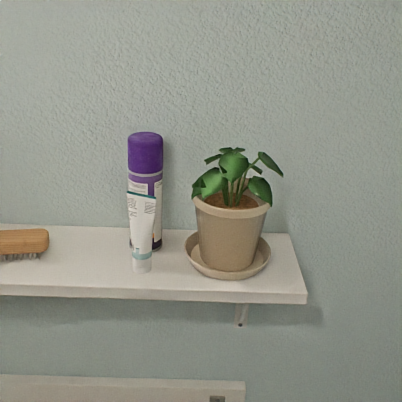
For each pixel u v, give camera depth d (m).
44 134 0.705
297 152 0.719
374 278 0.821
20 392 0.906
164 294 0.647
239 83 0.673
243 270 0.679
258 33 0.644
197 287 0.648
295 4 0.628
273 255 0.722
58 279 0.651
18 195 0.749
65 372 0.914
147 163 0.649
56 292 0.645
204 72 0.666
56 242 0.728
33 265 0.675
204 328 0.868
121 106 0.687
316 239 0.786
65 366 0.907
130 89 0.677
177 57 0.657
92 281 0.650
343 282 0.824
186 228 0.776
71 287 0.641
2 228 0.755
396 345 0.887
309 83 0.674
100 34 0.644
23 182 0.739
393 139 0.711
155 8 0.630
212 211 0.623
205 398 0.915
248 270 0.679
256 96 0.682
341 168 0.731
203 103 0.686
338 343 0.885
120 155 0.720
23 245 0.666
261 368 0.911
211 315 0.855
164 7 0.629
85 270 0.670
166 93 0.679
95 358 0.899
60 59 0.658
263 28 0.641
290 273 0.684
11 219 0.768
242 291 0.646
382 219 0.770
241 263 0.669
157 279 0.660
